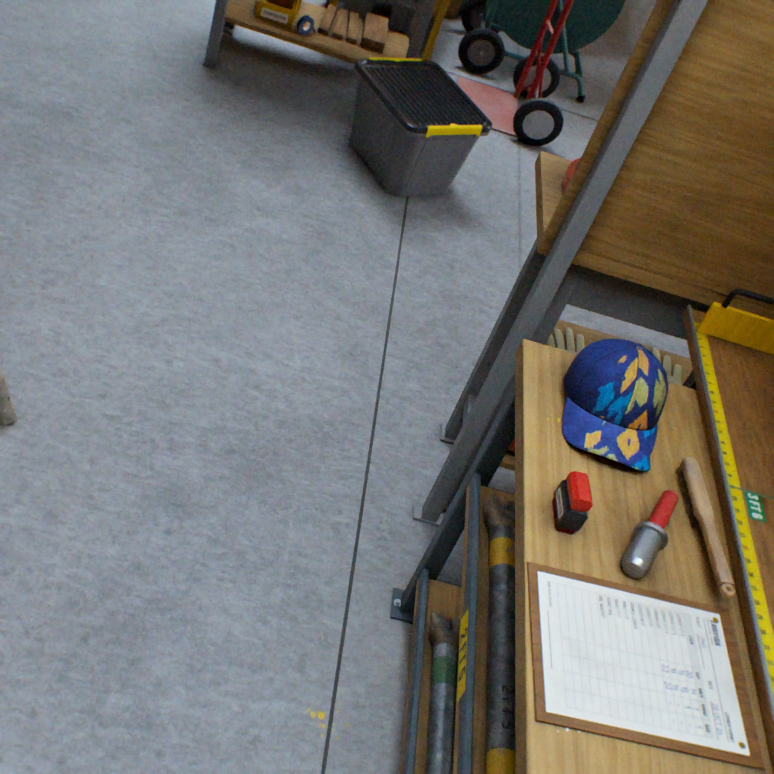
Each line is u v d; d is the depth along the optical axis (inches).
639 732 50.43
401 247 131.11
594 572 57.37
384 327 118.52
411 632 89.45
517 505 60.94
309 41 147.46
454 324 122.76
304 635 86.13
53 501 88.46
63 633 80.01
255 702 80.52
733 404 71.14
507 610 67.89
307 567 91.20
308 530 94.20
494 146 157.85
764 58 67.17
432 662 79.64
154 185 125.34
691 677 53.78
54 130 127.53
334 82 157.72
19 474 89.44
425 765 74.33
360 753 80.00
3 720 73.88
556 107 156.60
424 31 143.18
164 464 94.86
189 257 117.40
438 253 132.56
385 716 82.91
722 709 52.87
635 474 64.28
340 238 128.66
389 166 136.93
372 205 136.16
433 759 72.97
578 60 180.39
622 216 76.14
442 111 135.28
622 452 63.51
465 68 174.92
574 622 54.15
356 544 94.61
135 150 129.48
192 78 146.26
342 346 114.00
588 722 49.99
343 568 92.26
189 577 86.94
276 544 92.02
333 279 122.23
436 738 74.13
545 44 174.37
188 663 81.25
